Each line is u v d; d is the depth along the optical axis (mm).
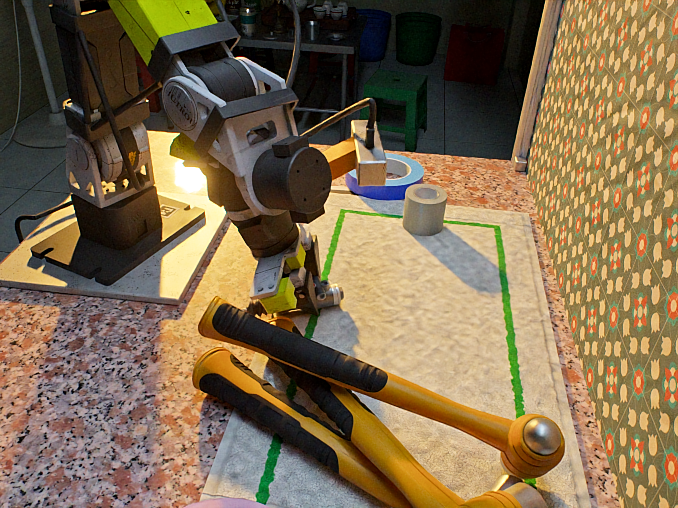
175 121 515
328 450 473
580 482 489
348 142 554
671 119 454
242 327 493
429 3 3753
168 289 670
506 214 841
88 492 473
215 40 515
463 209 849
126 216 698
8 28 2663
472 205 868
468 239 785
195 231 770
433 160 987
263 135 567
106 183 679
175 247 739
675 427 403
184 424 530
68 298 668
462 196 889
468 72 3416
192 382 571
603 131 606
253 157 511
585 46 698
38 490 473
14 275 683
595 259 593
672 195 440
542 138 868
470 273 723
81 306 657
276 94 512
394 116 3001
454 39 3343
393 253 753
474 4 3720
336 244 766
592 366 572
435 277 714
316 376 491
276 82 524
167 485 480
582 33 715
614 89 586
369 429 454
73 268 685
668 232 441
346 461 464
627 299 504
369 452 442
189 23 512
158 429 525
